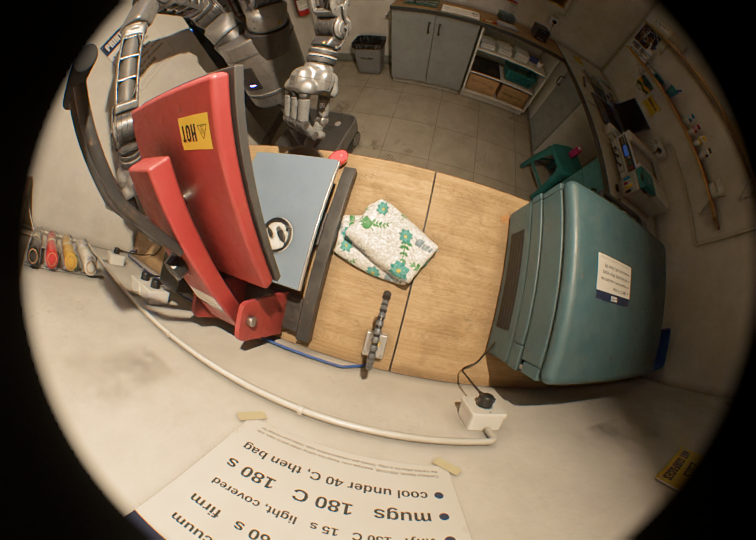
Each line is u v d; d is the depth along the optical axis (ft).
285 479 0.448
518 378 1.883
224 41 1.393
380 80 5.905
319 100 1.639
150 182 0.478
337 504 0.403
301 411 0.901
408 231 1.944
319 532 0.258
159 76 1.335
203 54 1.925
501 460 0.732
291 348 1.706
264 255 1.084
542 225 1.476
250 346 1.506
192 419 0.498
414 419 1.147
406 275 1.831
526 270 1.585
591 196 1.116
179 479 0.193
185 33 1.195
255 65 1.829
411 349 1.945
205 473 0.290
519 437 0.944
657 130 1.673
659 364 1.405
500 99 5.415
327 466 0.594
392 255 1.842
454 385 1.842
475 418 1.065
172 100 0.413
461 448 0.865
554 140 4.369
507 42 3.844
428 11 2.962
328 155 2.229
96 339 0.363
